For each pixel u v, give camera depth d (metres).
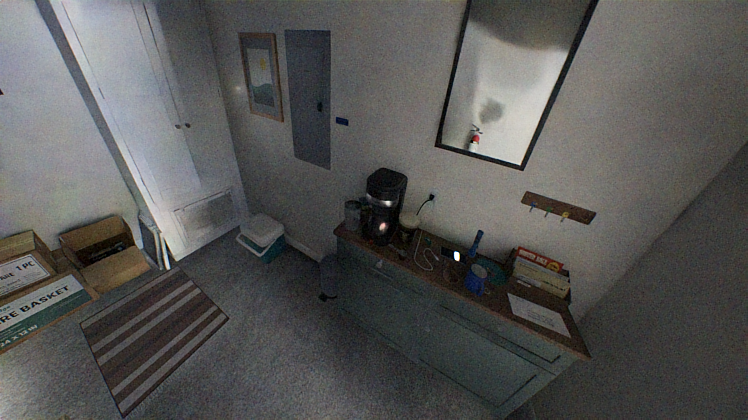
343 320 1.475
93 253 1.377
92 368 1.008
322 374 1.177
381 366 1.256
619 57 0.607
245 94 1.541
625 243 0.772
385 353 1.324
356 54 1.015
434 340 1.060
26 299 1.018
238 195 2.088
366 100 1.085
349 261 1.139
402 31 0.879
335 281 1.518
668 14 0.530
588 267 0.868
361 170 1.277
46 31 1.048
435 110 0.939
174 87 1.364
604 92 0.652
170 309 1.332
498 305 0.813
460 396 1.170
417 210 1.191
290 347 1.272
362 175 1.288
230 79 1.562
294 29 1.127
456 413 1.100
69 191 1.273
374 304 1.194
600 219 0.785
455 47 0.810
